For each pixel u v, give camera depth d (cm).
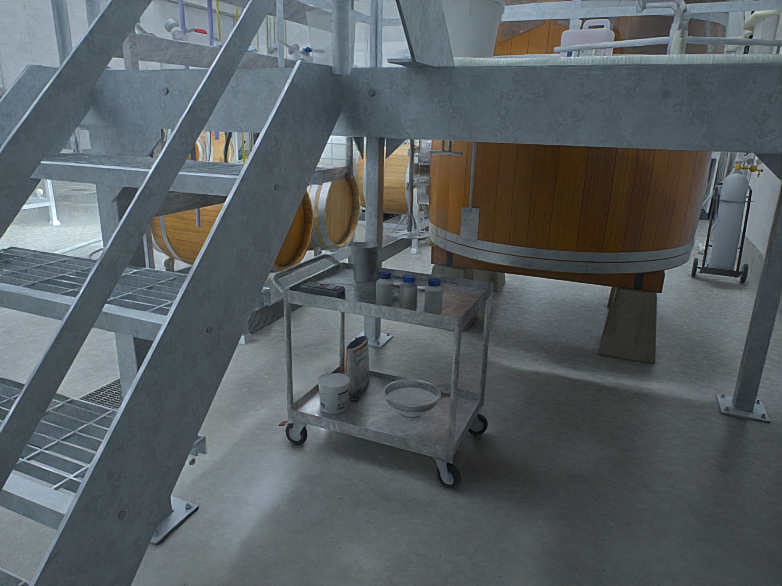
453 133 115.9
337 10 112.9
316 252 421.0
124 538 82.4
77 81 63.4
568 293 463.7
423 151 390.4
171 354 86.1
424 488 218.5
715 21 299.0
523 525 199.9
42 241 600.4
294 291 220.0
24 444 63.6
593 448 247.4
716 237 499.3
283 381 302.2
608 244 312.7
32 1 1386.5
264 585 172.3
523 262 325.8
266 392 290.0
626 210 307.1
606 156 298.1
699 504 212.9
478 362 330.7
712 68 95.6
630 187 303.3
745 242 583.3
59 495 82.0
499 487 220.1
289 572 177.3
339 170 320.1
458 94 113.5
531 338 368.1
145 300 103.4
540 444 249.5
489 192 326.1
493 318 402.8
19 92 134.2
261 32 2022.5
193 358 90.8
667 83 98.7
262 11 91.4
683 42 171.7
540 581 176.1
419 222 583.5
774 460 241.6
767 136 95.0
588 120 105.3
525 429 261.2
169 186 78.2
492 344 357.1
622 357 340.0
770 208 505.6
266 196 103.0
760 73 93.2
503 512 206.3
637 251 317.1
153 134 147.1
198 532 193.2
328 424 230.8
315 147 116.3
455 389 203.0
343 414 239.5
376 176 325.3
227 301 96.8
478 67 110.6
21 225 677.4
